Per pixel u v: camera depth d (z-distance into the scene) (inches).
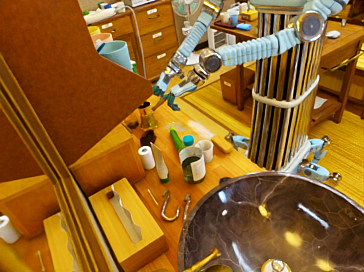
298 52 43.15
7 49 15.58
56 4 15.83
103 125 21.40
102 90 19.94
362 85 78.87
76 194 14.63
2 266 2.33
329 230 23.99
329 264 22.77
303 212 25.70
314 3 32.24
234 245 25.47
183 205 32.24
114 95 20.67
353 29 67.32
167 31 113.35
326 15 32.72
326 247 23.62
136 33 106.52
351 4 149.36
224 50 33.37
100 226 31.55
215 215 25.98
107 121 21.42
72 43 17.30
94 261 10.74
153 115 48.46
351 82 75.29
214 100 105.18
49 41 16.54
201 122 95.29
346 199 23.31
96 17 39.75
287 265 24.14
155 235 26.40
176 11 129.55
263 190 27.07
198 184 34.41
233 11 131.24
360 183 65.83
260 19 44.09
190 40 49.90
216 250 15.16
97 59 18.65
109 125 21.69
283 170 57.40
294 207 26.15
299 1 37.07
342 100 78.54
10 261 2.41
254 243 25.81
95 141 21.69
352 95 82.88
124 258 25.02
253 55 33.58
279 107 49.72
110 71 19.58
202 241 24.23
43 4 15.49
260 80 49.81
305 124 57.87
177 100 109.41
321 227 24.50
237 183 26.93
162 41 114.32
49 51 16.80
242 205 27.00
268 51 33.54
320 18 32.29
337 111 81.64
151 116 44.13
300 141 59.17
